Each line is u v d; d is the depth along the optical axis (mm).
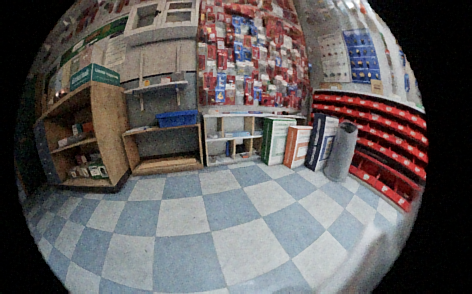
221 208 664
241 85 1158
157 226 503
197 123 998
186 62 949
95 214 427
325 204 547
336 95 880
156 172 1020
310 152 992
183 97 1076
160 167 1032
